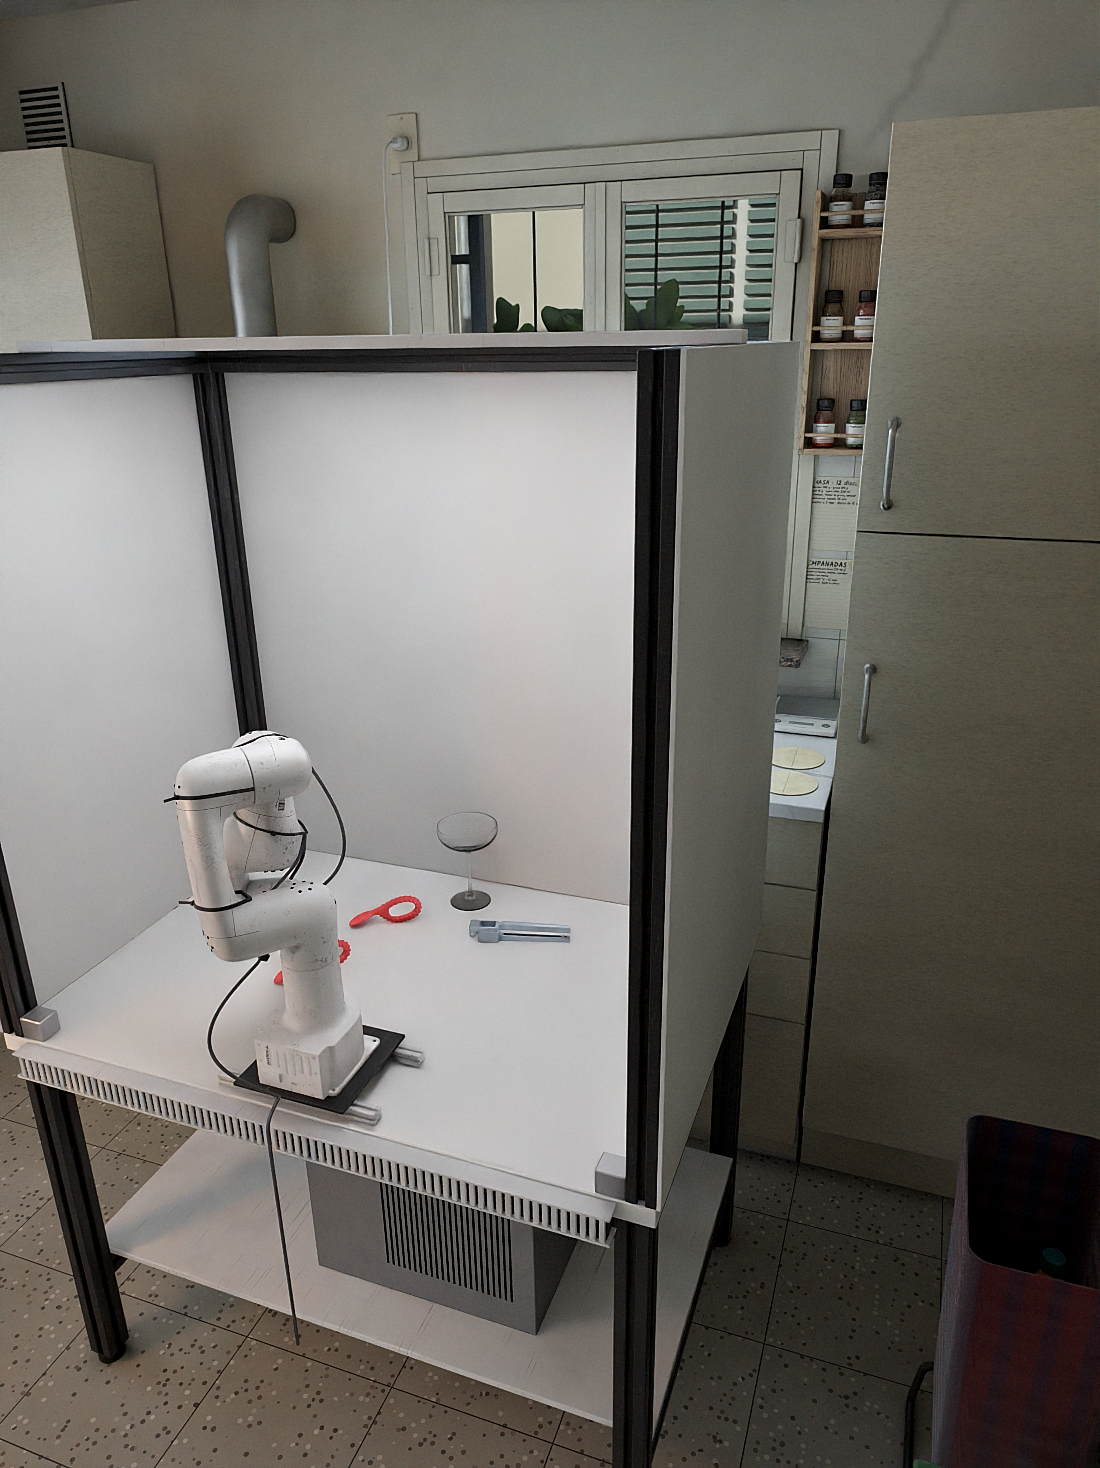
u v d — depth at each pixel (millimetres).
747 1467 1689
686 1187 1937
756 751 1573
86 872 1748
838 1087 2132
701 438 1004
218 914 1327
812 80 2046
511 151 2282
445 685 1932
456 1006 1669
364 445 1821
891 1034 2048
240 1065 1541
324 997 1438
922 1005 2003
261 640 2045
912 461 1676
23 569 1558
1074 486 1610
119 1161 2340
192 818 1306
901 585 1749
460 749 1969
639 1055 1202
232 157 2503
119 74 2527
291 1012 1450
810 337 2127
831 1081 2132
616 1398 1431
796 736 2248
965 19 1931
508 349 1632
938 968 1966
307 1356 1885
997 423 1616
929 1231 2126
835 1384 1820
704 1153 2016
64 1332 1938
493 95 2255
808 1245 2098
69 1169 1712
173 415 1817
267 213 2401
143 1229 1863
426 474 1799
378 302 2504
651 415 946
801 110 2070
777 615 1616
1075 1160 1546
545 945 1832
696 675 1107
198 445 1886
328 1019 1453
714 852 1334
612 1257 1792
